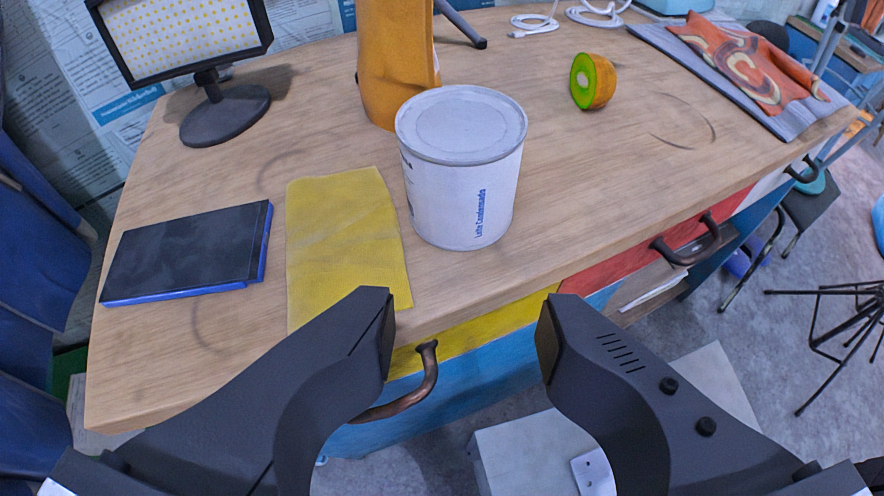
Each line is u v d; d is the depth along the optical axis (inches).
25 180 11.16
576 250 8.97
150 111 16.17
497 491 15.46
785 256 43.24
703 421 1.99
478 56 15.68
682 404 2.24
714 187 10.32
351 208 9.89
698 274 36.63
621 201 9.97
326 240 9.20
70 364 23.12
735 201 15.62
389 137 11.97
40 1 8.64
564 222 9.54
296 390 2.34
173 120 13.98
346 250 9.02
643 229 9.46
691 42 16.83
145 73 10.72
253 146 12.12
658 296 37.92
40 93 11.49
